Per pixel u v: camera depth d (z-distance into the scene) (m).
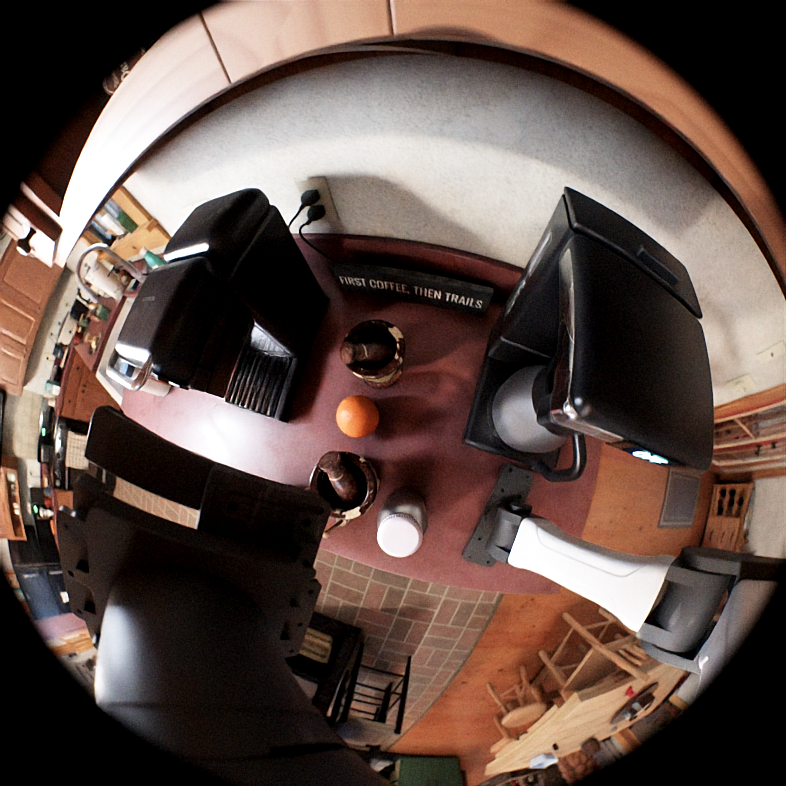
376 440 0.448
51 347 0.660
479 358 0.469
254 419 0.476
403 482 0.426
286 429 0.466
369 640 1.043
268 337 0.373
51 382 0.601
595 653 0.496
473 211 0.323
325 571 1.188
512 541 0.260
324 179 0.312
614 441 0.114
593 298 0.115
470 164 0.238
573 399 0.111
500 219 0.319
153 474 0.052
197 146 0.195
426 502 0.415
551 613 0.973
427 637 1.028
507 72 0.079
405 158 0.255
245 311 0.279
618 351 0.106
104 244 0.413
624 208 0.177
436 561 0.385
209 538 0.051
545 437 0.283
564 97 0.079
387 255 0.474
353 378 0.479
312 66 0.095
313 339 0.496
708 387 0.090
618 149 0.103
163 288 0.180
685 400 0.092
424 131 0.202
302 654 0.830
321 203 0.370
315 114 0.183
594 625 0.717
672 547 0.884
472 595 1.088
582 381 0.108
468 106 0.147
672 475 1.057
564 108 0.095
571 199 0.138
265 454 0.457
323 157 0.268
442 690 0.858
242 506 0.068
